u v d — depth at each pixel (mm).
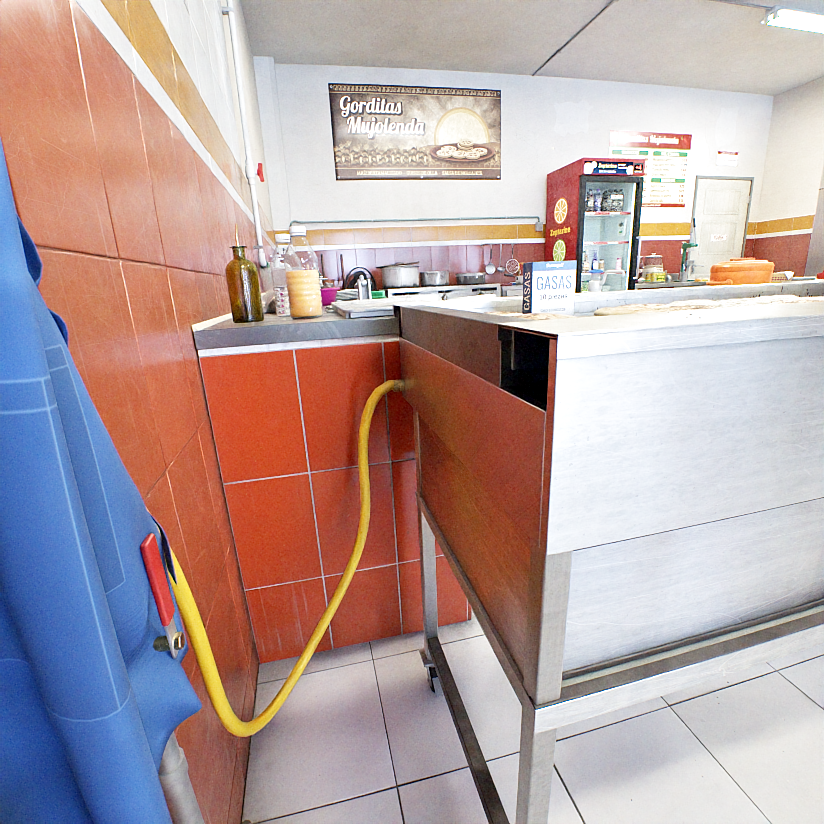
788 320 350
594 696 455
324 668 1132
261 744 941
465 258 4691
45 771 287
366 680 1091
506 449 424
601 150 4694
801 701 954
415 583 1189
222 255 1317
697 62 4125
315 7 3072
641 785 819
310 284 1024
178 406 751
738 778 815
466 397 522
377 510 1100
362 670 1121
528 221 4737
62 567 192
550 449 341
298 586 1111
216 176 1350
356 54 3764
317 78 3933
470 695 1034
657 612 480
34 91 403
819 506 494
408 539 1144
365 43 3594
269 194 4003
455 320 529
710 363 350
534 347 416
